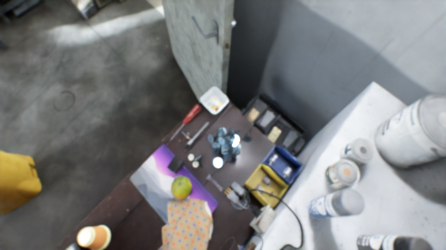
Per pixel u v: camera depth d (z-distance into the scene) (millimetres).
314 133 1380
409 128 647
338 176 677
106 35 2210
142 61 2109
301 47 1029
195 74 1634
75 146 1809
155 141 1835
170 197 892
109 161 1771
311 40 966
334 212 566
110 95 1977
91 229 748
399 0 658
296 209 708
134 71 2069
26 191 1576
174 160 911
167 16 1648
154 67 2088
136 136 1847
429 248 489
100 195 1679
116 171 1744
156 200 887
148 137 1846
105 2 2321
